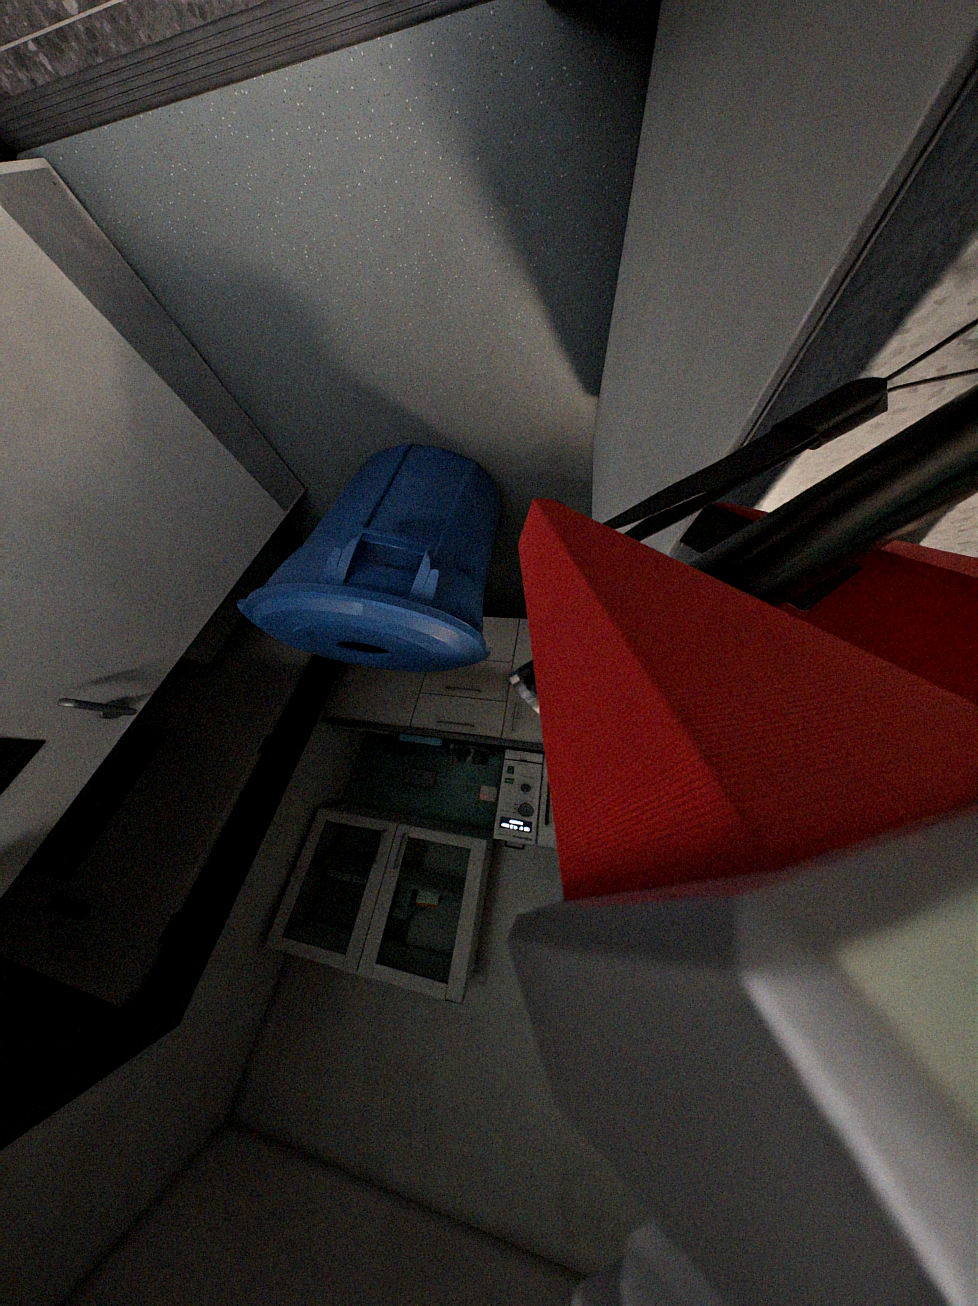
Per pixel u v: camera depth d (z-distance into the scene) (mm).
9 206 572
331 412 1003
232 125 549
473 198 586
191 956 1230
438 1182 1272
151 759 1653
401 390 914
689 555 163
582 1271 1137
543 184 562
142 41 491
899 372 64
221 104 531
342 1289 1030
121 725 812
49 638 677
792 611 66
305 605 714
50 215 616
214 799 1488
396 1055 1464
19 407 607
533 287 683
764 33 125
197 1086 1279
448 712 1713
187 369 865
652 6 422
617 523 79
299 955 1466
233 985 1399
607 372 628
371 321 775
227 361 904
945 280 60
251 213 639
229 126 550
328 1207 1207
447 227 622
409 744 2203
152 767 1627
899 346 69
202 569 961
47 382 636
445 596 781
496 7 436
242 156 577
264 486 1133
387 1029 1510
